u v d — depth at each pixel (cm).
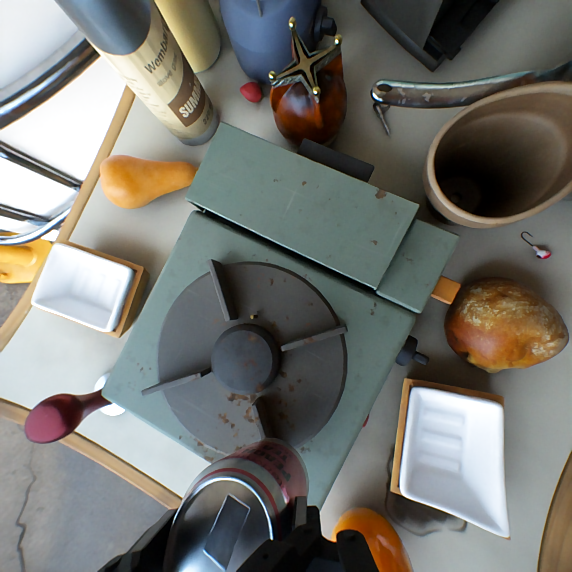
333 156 30.4
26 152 67.6
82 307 39.6
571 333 34.2
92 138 71.6
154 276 41.9
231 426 31.1
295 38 29.7
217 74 42.1
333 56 29.6
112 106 68.4
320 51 29.4
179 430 32.1
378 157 38.2
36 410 32.3
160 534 15.9
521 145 30.1
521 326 29.1
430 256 29.2
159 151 42.8
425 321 36.3
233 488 16.1
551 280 34.7
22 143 66.1
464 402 31.3
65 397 32.8
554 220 35.0
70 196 80.9
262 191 30.2
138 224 42.7
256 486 16.1
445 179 36.2
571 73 29.4
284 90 31.4
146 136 43.2
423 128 37.6
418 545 35.4
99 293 40.3
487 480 30.8
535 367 34.5
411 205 28.0
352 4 39.7
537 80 29.2
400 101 30.0
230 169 30.9
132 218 42.9
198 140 40.7
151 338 33.1
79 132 69.1
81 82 62.7
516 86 29.1
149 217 42.5
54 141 68.1
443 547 35.0
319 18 35.6
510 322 29.3
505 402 34.7
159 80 30.8
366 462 36.5
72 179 77.2
